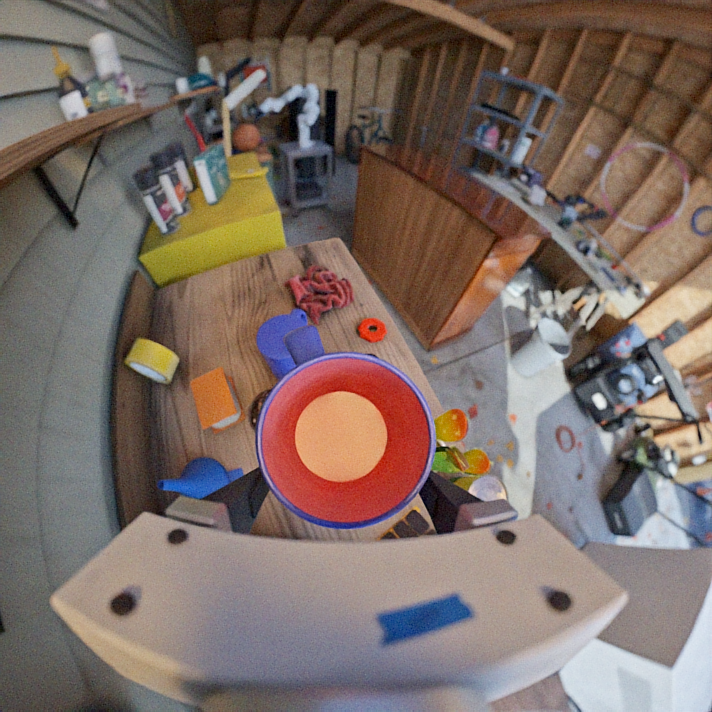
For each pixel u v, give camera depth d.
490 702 0.163
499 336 1.668
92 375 0.265
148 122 0.447
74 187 0.201
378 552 0.052
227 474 0.350
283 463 0.134
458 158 2.512
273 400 0.112
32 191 0.113
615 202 1.160
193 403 0.401
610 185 1.120
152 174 0.352
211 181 0.517
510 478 1.194
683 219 0.684
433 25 1.020
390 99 2.586
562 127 1.174
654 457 1.077
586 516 1.076
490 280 1.025
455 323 1.320
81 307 0.259
